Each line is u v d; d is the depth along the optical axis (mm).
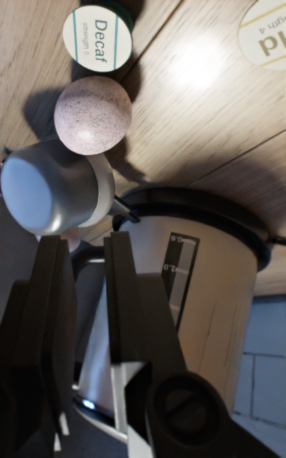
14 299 75
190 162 288
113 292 67
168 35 203
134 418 50
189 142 269
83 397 251
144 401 53
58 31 230
